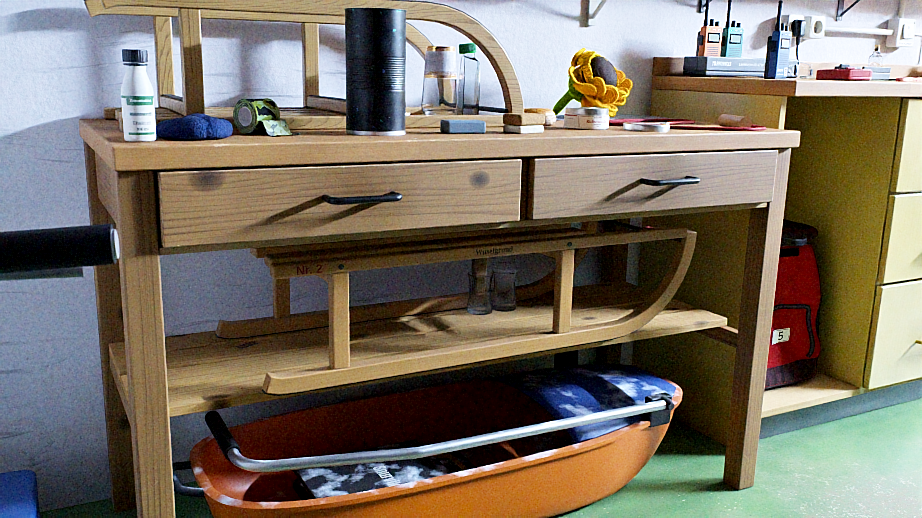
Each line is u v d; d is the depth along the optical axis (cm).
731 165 164.7
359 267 142.5
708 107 206.1
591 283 228.6
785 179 174.5
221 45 170.6
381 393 205.1
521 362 223.1
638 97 222.8
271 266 136.2
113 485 172.0
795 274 219.9
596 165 149.4
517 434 160.1
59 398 170.3
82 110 161.2
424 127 155.6
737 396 186.1
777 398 214.1
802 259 219.6
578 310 195.7
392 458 148.8
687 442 212.6
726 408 209.6
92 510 174.4
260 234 123.5
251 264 183.1
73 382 170.9
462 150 136.0
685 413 223.0
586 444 169.9
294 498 176.5
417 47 183.5
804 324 223.0
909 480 195.3
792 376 221.3
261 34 173.8
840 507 182.4
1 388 164.8
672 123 181.7
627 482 184.2
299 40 177.7
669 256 223.2
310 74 174.1
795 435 218.2
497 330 178.9
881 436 218.8
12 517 139.6
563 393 187.9
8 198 158.4
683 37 225.6
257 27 173.2
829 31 247.7
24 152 158.1
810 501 184.6
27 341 165.2
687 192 160.8
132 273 117.4
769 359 218.1
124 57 115.0
